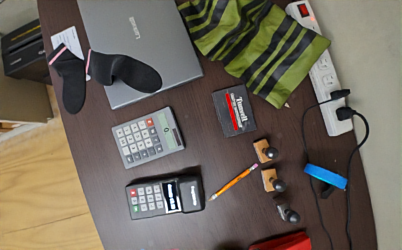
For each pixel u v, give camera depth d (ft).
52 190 4.005
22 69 2.689
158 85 1.550
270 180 1.533
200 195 1.470
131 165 1.592
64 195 4.004
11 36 2.648
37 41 2.648
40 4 1.657
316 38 1.429
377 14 1.110
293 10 1.551
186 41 1.568
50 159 4.017
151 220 1.623
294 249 1.471
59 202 4.001
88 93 1.642
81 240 3.987
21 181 4.007
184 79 1.563
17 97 3.114
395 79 1.149
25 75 2.878
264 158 1.568
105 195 1.627
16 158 4.016
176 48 1.567
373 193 1.626
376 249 1.619
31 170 4.012
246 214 1.625
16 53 2.643
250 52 1.626
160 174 1.631
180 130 1.637
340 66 1.618
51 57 1.636
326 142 1.637
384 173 1.452
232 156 1.634
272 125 1.639
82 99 1.630
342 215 1.625
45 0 1.658
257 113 1.641
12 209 3.995
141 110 1.640
